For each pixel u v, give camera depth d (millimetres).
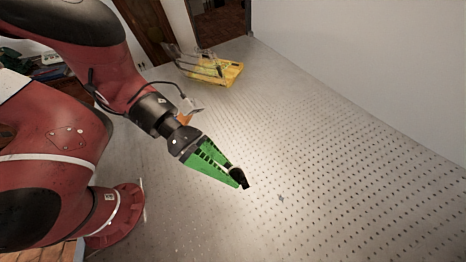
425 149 600
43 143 315
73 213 361
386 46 567
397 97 604
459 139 529
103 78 237
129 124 844
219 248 485
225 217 532
